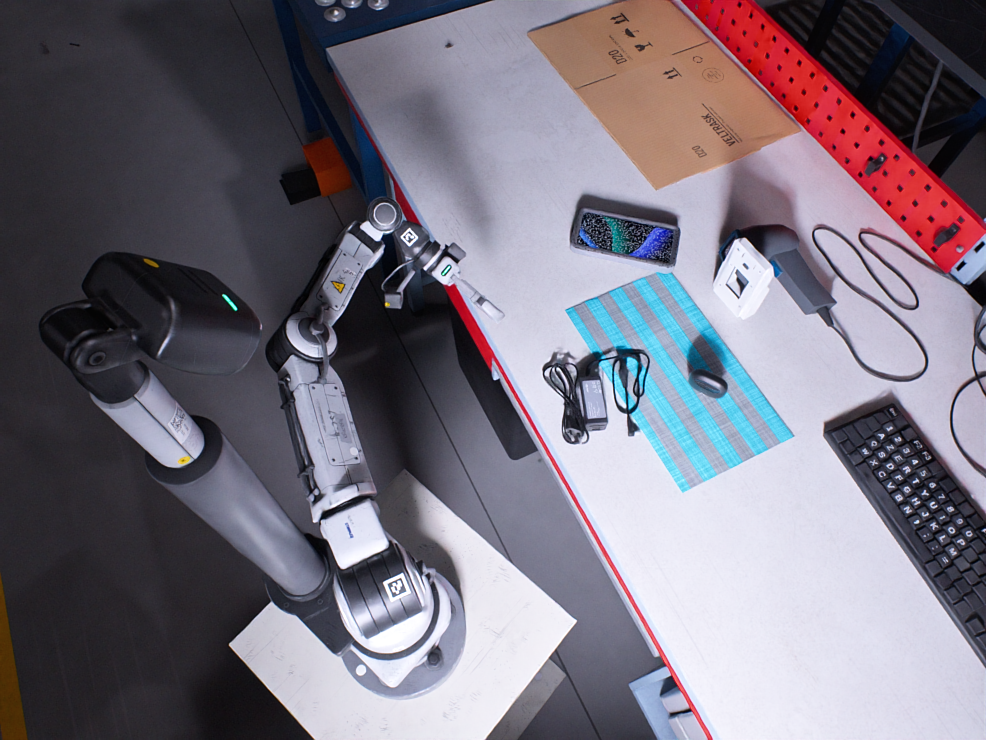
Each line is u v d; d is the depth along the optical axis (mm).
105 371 367
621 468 1023
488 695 935
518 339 1124
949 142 2348
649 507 996
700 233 1238
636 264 1189
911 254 1222
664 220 1250
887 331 1150
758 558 966
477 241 1216
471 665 952
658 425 1057
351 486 723
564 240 1223
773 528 986
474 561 1019
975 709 882
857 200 1285
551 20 1509
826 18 2161
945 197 1150
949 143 2350
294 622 972
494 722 920
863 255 1224
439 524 1044
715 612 930
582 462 1026
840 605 938
